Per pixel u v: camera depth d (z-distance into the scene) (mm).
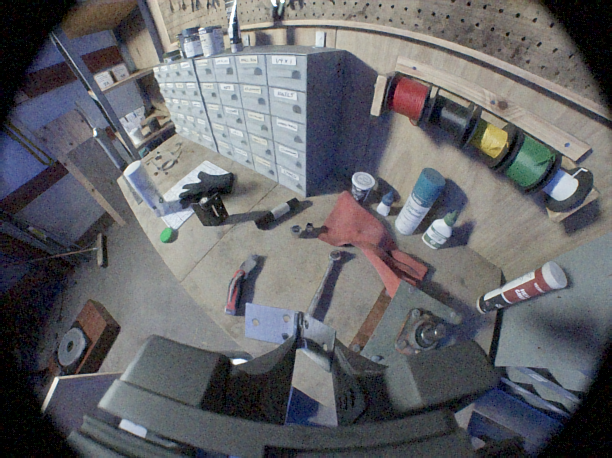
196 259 481
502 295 317
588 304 185
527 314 318
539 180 176
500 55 170
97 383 617
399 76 254
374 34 281
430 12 185
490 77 213
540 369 260
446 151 385
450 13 171
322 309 424
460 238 518
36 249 913
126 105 1216
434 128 367
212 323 1175
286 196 602
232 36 321
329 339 104
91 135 1041
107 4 357
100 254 1289
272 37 395
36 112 659
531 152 173
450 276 457
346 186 629
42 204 903
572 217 233
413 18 206
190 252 491
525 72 161
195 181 641
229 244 509
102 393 628
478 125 215
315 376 339
